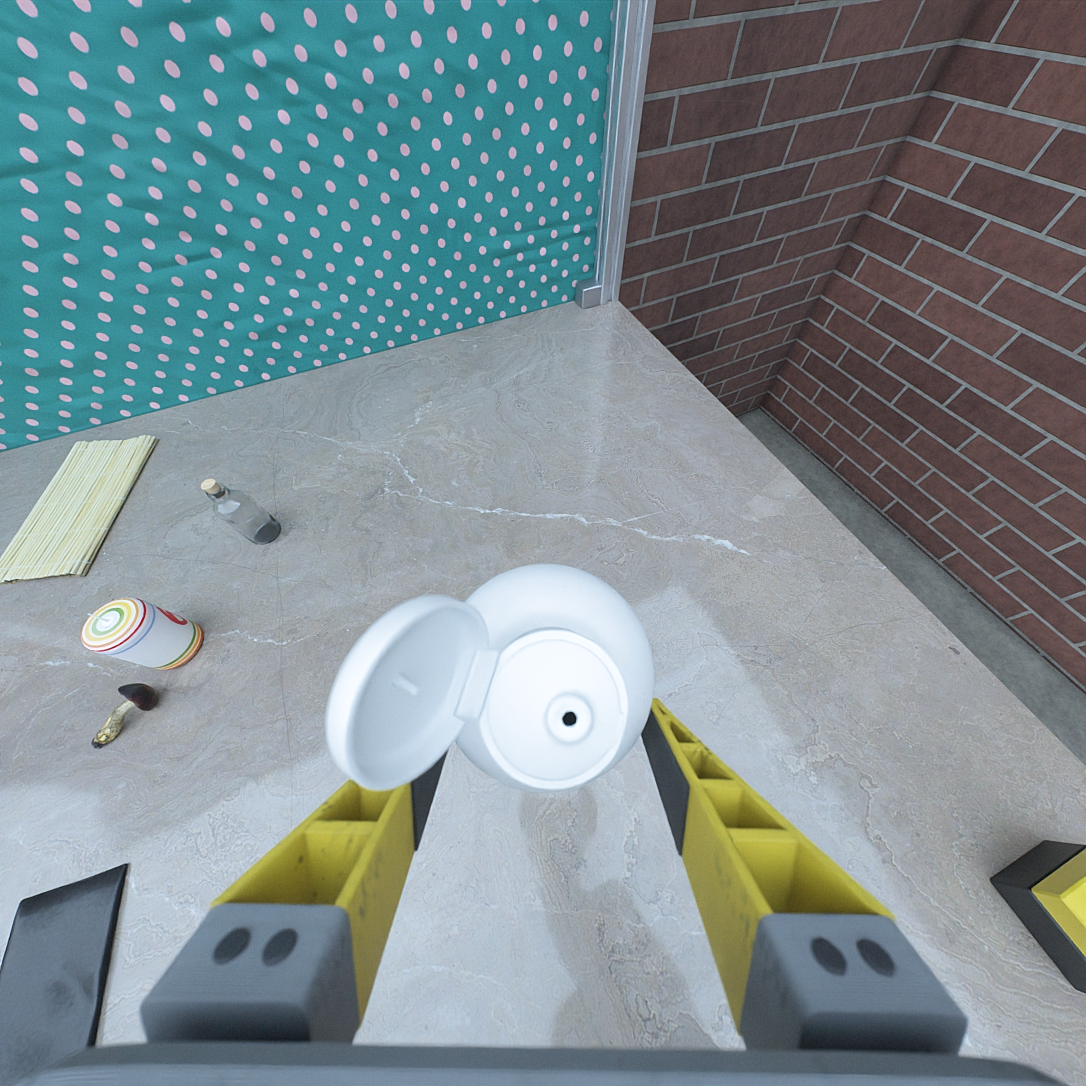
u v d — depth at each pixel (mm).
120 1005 293
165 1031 55
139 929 315
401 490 543
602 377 657
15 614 463
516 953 302
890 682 395
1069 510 970
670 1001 286
